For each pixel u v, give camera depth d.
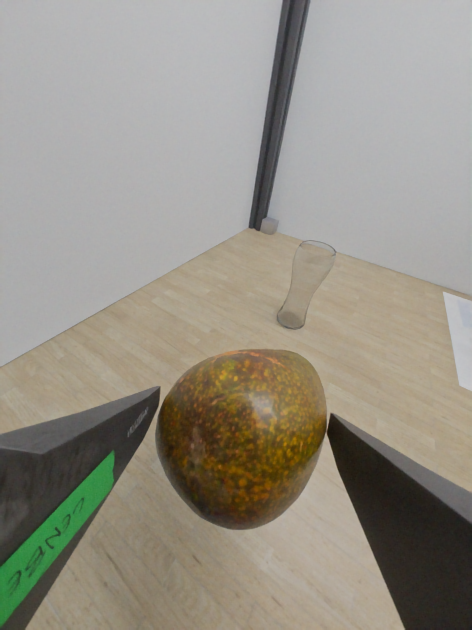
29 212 0.238
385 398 0.299
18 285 0.258
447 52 0.369
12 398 0.253
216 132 0.414
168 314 0.377
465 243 0.477
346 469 0.083
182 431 0.083
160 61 0.283
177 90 0.317
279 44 0.442
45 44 0.198
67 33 0.207
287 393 0.089
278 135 0.528
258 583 0.171
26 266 0.257
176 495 0.205
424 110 0.413
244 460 0.074
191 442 0.080
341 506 0.210
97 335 0.330
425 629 0.052
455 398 0.310
